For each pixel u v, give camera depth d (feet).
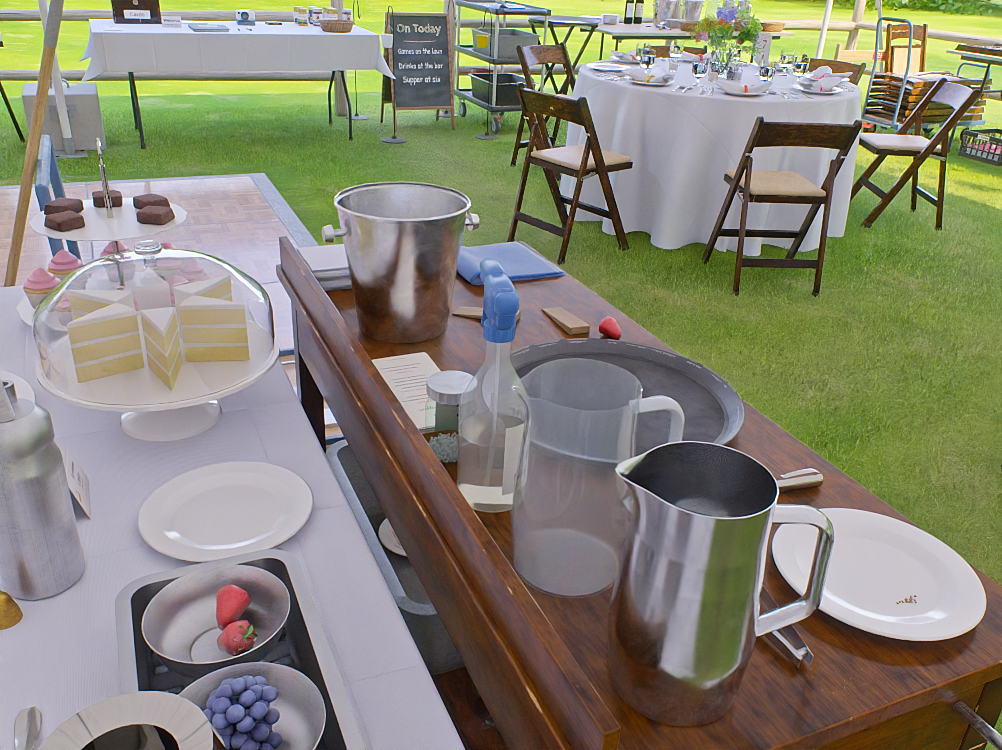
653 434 3.711
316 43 19.560
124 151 18.982
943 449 9.219
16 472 2.806
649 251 14.638
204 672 2.514
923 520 8.043
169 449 3.924
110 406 3.567
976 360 11.302
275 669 2.486
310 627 2.679
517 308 2.842
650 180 14.891
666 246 14.710
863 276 13.908
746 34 15.210
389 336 4.421
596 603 2.775
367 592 3.144
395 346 4.409
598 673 2.512
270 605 2.827
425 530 3.165
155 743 1.057
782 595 2.855
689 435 3.718
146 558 3.254
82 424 4.080
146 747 1.061
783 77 16.280
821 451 9.058
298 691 2.465
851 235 15.966
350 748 2.294
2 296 5.369
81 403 3.582
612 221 14.213
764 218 14.489
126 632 2.626
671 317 12.106
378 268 4.210
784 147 14.136
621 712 2.390
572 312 4.924
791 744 2.338
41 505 2.889
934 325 12.255
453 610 3.231
